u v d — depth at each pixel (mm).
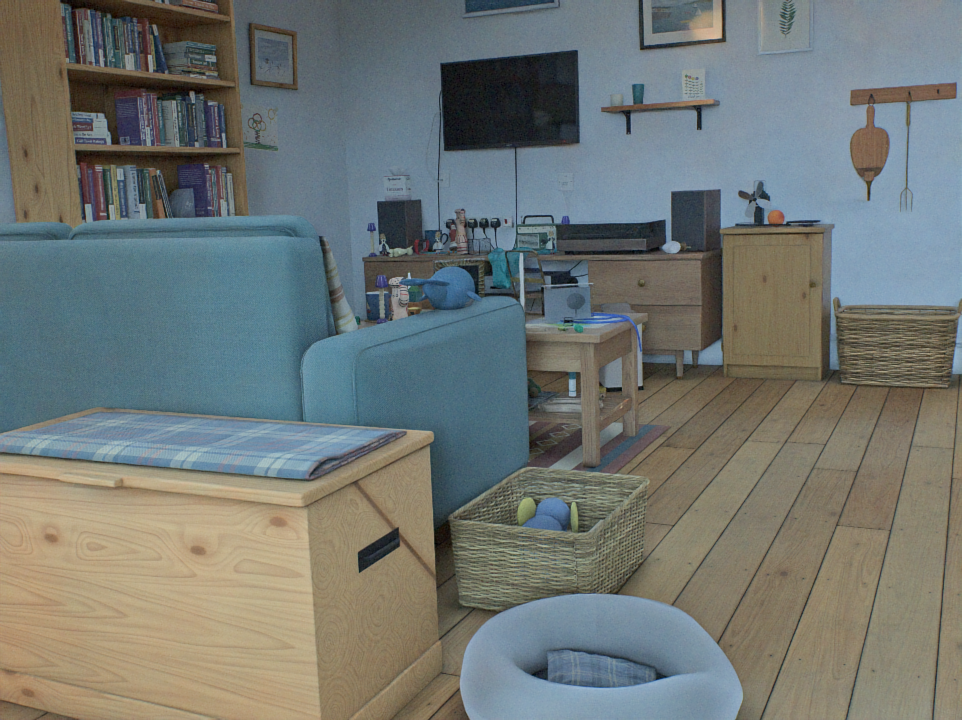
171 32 4366
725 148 4800
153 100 3951
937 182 4445
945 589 2208
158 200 3987
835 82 4553
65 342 2268
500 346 2546
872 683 1815
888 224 4556
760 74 4681
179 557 1640
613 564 2207
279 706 1602
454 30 5278
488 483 2508
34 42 3524
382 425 2047
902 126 4468
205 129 4230
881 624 2050
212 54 4271
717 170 4832
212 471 1635
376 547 1697
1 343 2352
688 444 3499
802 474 3096
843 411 3896
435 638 1905
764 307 4503
